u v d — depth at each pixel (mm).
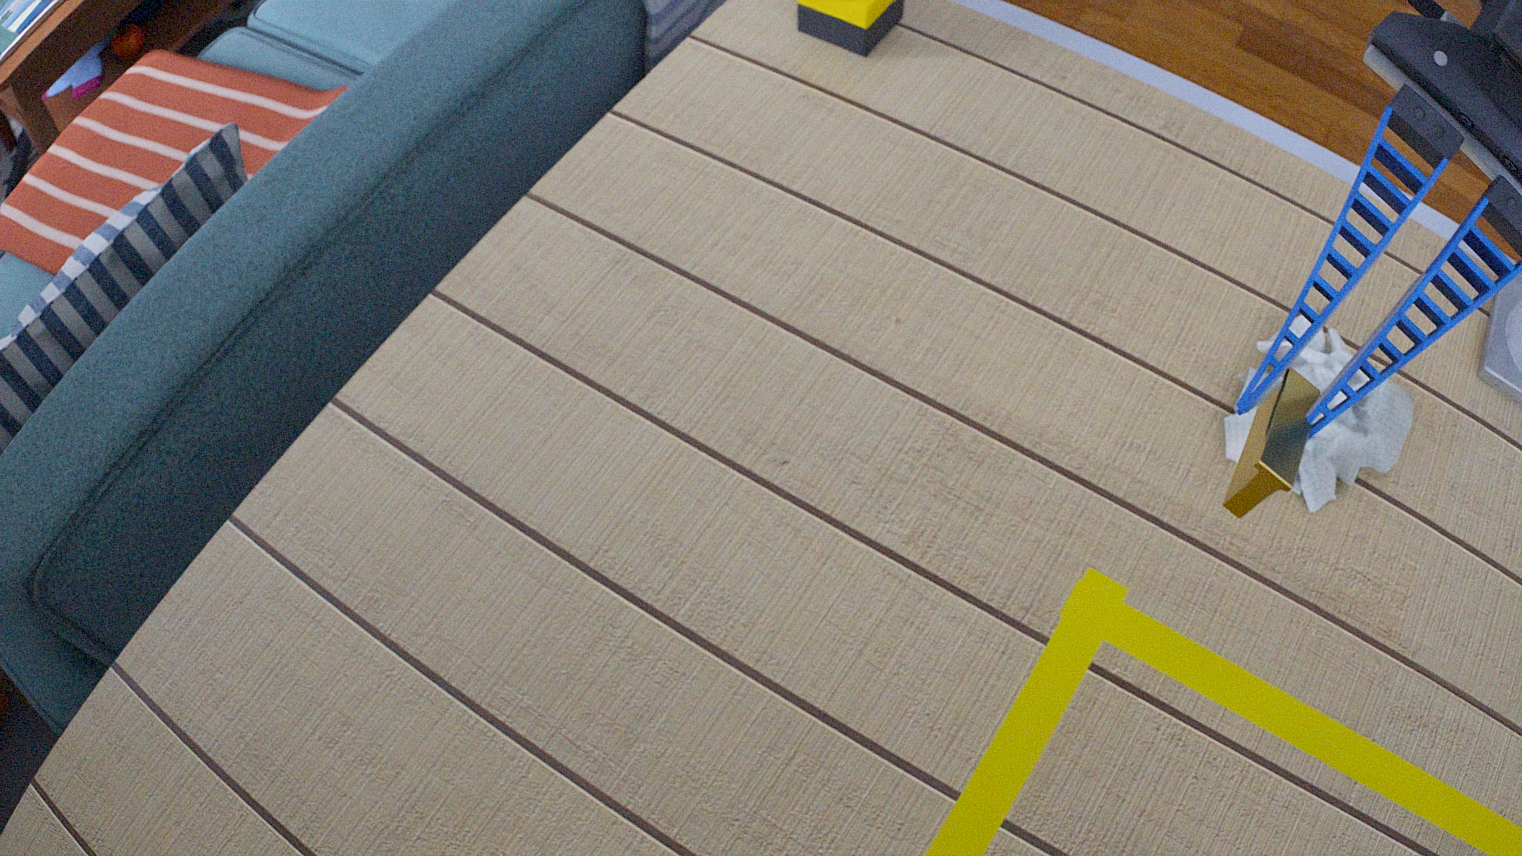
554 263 811
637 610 677
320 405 925
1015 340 765
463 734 641
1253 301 778
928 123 870
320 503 719
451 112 900
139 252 855
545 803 620
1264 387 372
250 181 847
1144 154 851
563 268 808
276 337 829
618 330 779
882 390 748
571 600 682
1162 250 802
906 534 697
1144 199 827
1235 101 1966
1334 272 790
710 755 632
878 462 722
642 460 728
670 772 628
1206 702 635
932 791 618
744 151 859
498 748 637
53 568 722
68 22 1616
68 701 843
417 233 926
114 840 604
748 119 877
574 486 720
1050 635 661
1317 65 2026
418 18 1497
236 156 901
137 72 1448
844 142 861
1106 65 903
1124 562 682
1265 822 596
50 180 1354
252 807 618
